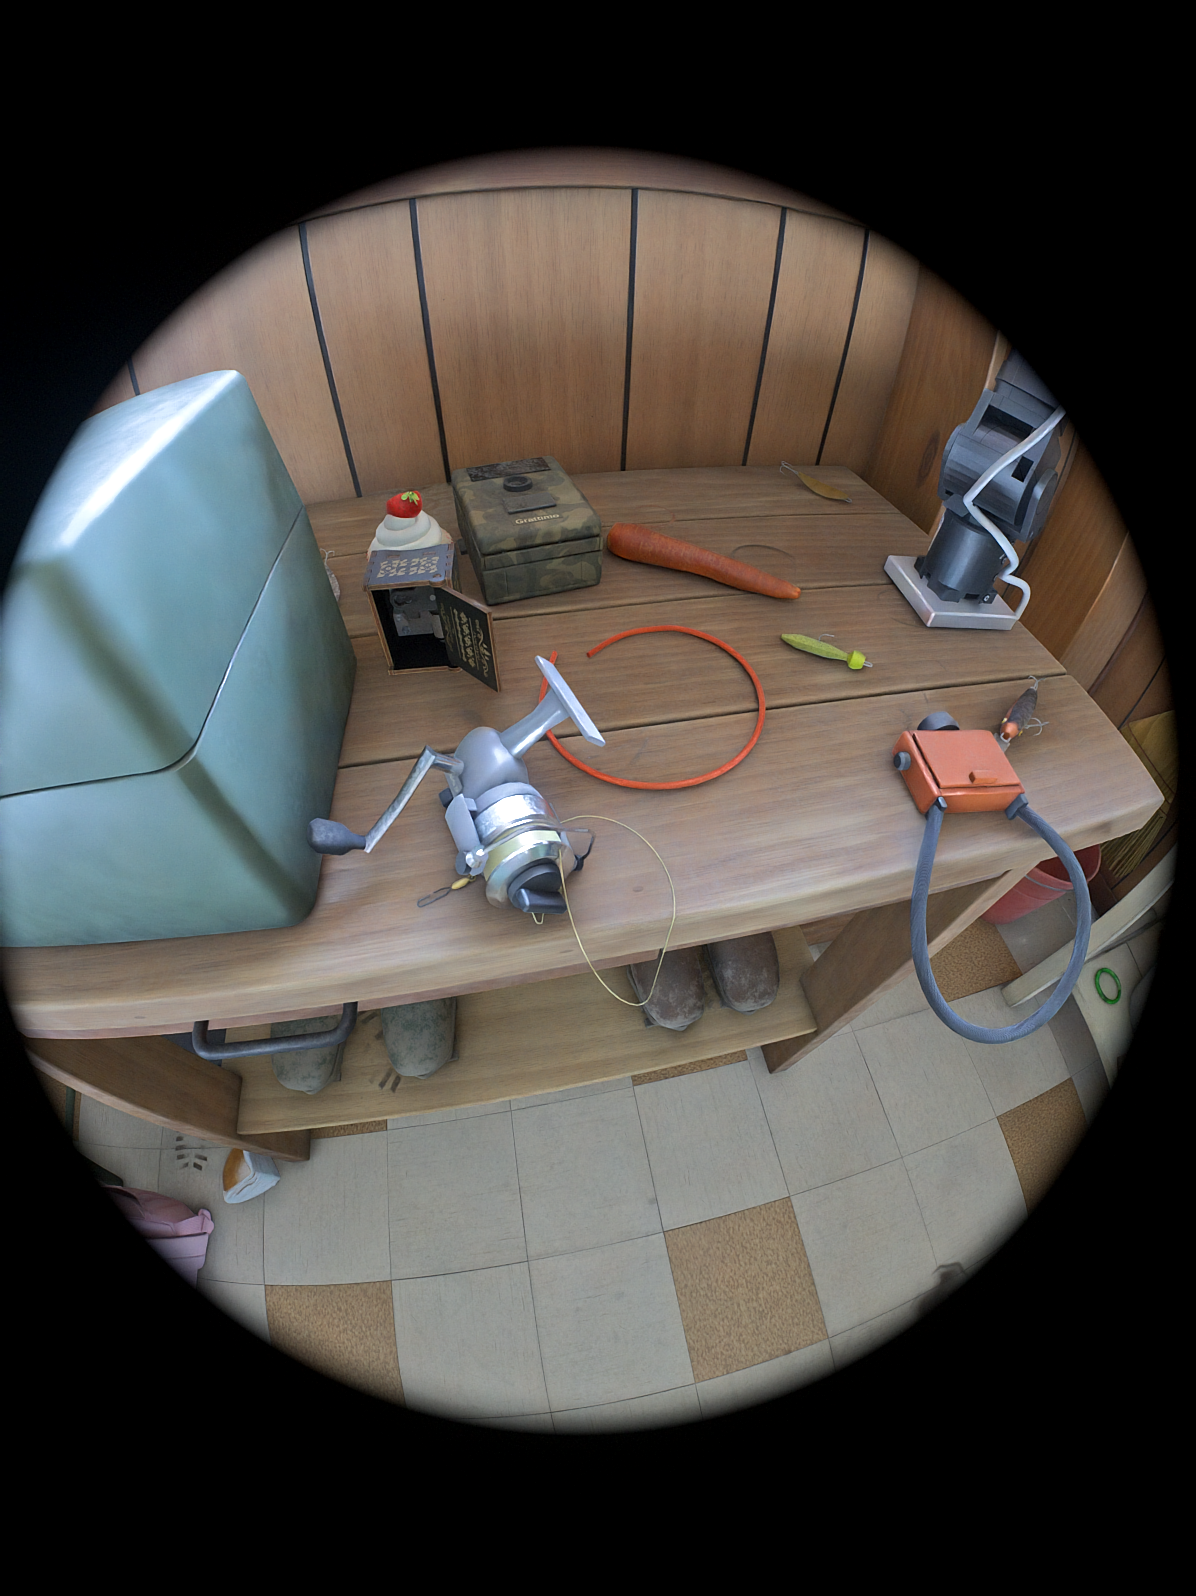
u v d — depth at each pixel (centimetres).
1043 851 30.3
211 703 18.4
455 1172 85.8
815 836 28.9
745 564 42.5
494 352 48.5
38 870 19.2
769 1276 75.7
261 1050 29.5
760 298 47.9
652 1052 74.2
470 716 34.7
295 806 24.9
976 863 28.9
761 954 75.2
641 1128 90.3
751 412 56.7
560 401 53.0
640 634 40.0
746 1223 80.8
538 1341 70.9
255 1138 70.7
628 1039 75.3
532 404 52.8
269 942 25.1
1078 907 26.5
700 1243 79.2
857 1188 83.0
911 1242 76.7
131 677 14.7
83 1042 43.1
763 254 44.6
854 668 37.0
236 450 21.7
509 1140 89.1
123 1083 47.5
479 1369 67.9
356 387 48.3
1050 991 101.9
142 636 15.1
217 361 43.2
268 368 45.0
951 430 48.3
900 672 37.6
